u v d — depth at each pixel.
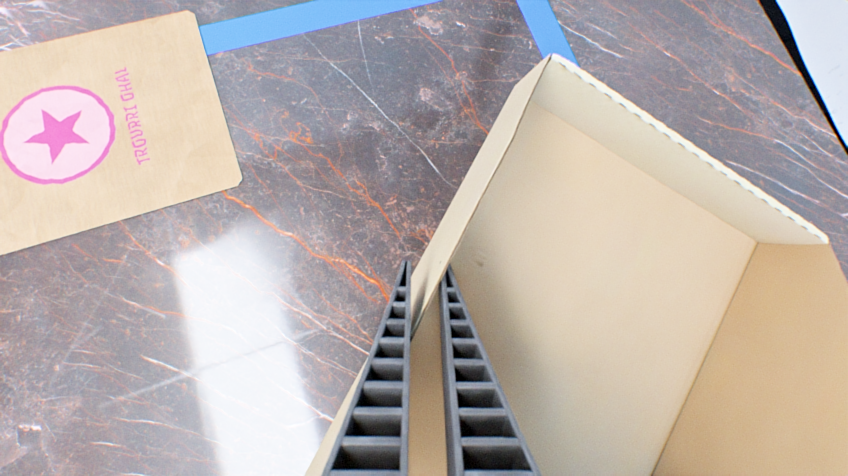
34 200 0.348
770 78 0.443
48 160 0.356
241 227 0.360
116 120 0.369
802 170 0.422
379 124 0.392
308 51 0.401
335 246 0.363
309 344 0.344
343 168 0.379
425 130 0.394
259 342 0.341
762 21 0.458
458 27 0.422
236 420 0.327
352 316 0.352
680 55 0.439
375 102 0.396
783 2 0.461
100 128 0.366
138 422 0.321
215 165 0.367
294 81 0.393
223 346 0.338
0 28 0.379
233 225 0.359
